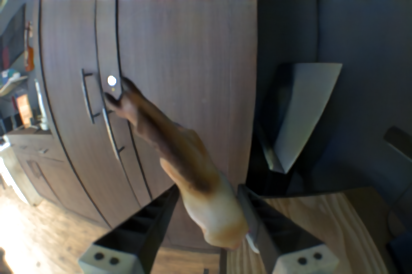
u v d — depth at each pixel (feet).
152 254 0.209
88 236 2.676
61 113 1.374
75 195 2.333
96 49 0.995
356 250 0.546
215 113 1.227
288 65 1.817
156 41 0.984
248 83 1.066
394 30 0.500
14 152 2.239
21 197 2.768
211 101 1.184
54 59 1.040
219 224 0.387
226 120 1.246
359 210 0.815
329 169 1.916
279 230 0.263
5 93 2.622
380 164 0.954
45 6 0.677
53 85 1.196
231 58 0.993
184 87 1.149
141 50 1.022
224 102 1.177
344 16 1.116
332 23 1.411
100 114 1.302
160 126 0.247
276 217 0.264
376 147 1.026
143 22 0.908
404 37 0.422
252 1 0.766
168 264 2.434
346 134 1.555
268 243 0.203
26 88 2.800
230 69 1.049
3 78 1.927
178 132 0.278
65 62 1.065
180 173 0.305
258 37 2.096
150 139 0.240
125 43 0.993
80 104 1.295
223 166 1.466
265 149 1.550
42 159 1.969
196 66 1.064
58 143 1.593
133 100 0.228
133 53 1.035
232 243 0.424
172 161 0.274
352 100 1.393
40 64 1.034
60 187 2.347
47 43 0.933
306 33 1.914
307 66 1.313
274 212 0.294
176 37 0.965
